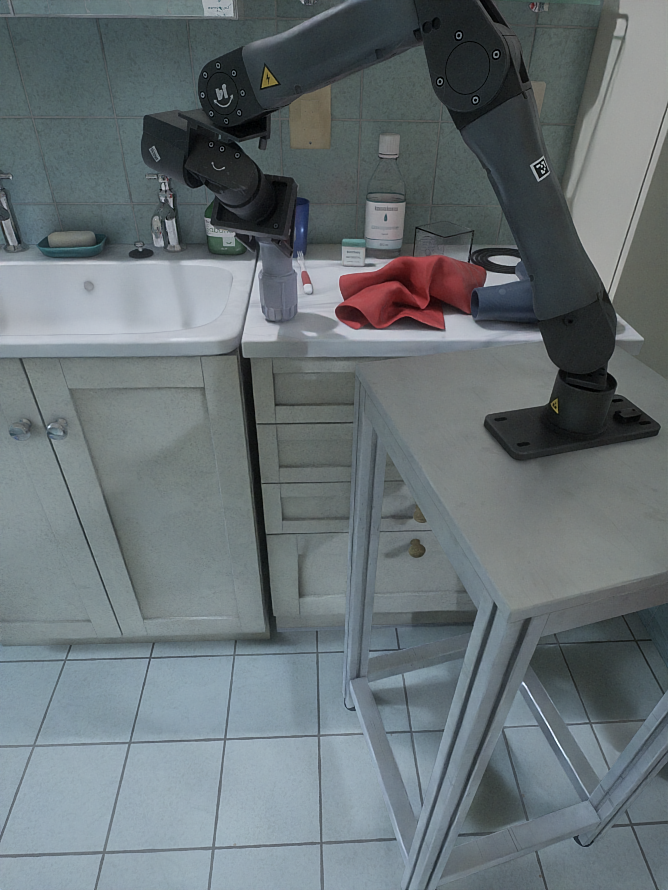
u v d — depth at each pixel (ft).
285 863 3.288
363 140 3.516
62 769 3.677
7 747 3.779
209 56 3.208
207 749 3.805
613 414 2.085
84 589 3.773
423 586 4.016
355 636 3.460
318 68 1.651
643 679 4.277
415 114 3.443
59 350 2.654
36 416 2.917
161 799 3.549
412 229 3.869
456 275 2.879
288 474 3.280
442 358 2.479
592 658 4.416
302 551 3.689
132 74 3.240
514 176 1.601
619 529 1.648
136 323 3.701
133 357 2.741
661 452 1.956
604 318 1.714
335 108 3.401
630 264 3.011
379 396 2.214
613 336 1.733
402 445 2.007
